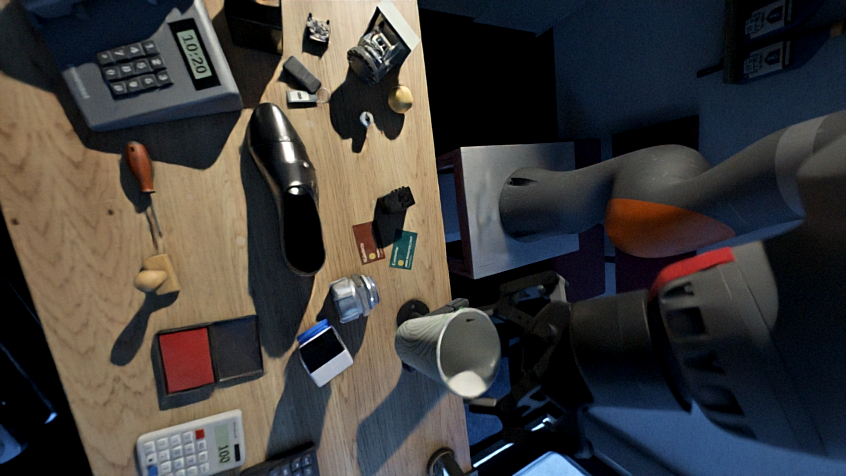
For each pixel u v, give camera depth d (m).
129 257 0.449
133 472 0.474
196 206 0.480
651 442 1.828
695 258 0.171
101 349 0.444
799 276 0.124
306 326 0.572
